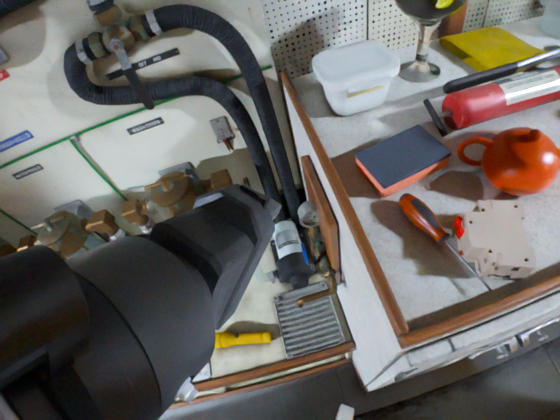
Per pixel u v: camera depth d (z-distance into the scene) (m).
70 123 0.593
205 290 0.160
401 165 0.381
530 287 0.269
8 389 0.076
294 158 0.832
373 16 0.579
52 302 0.075
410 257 0.340
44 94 0.531
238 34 0.497
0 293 0.066
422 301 0.309
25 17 0.423
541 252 0.307
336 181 0.394
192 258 0.162
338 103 0.473
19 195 0.700
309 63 0.635
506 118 0.430
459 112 0.403
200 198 0.199
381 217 0.378
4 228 0.773
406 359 0.289
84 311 0.084
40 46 0.465
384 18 0.586
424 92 0.499
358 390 1.020
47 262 0.080
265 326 0.835
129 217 0.703
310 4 0.538
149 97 0.509
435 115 0.418
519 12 0.622
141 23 0.443
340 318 0.806
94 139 0.638
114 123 0.621
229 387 1.078
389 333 0.316
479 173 0.384
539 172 0.308
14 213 0.741
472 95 0.397
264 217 0.199
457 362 0.999
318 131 0.492
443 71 0.523
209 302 0.161
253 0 0.500
